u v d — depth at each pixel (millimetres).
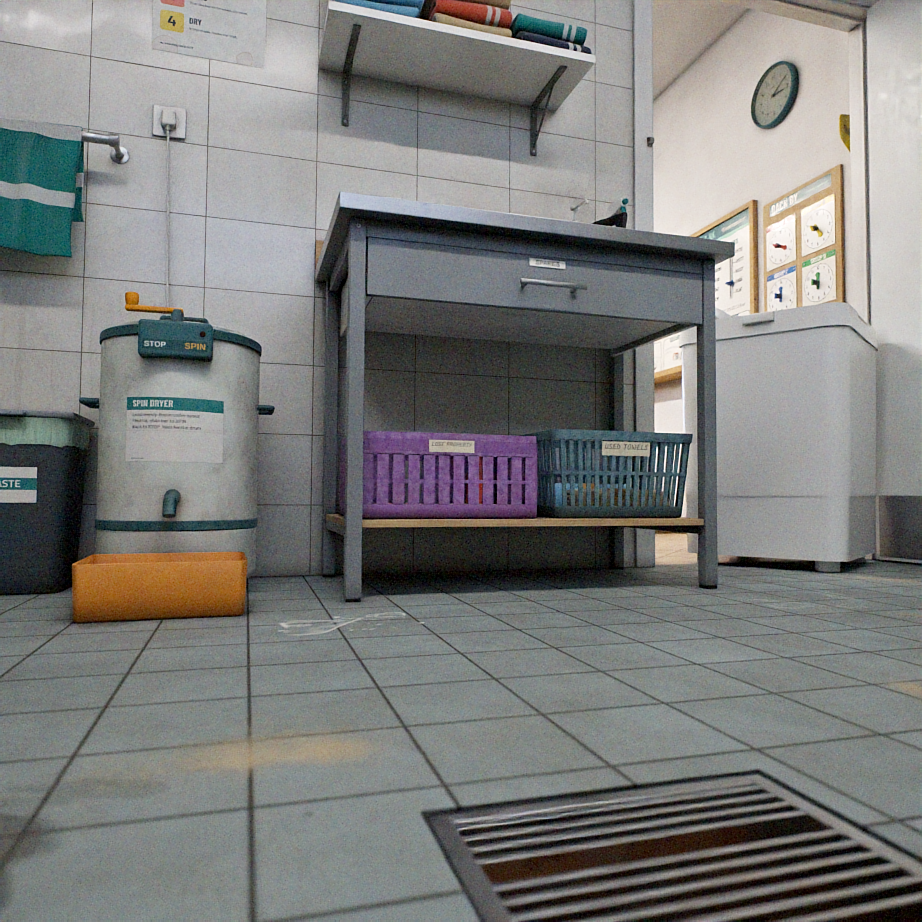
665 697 825
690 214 4317
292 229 2037
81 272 1872
